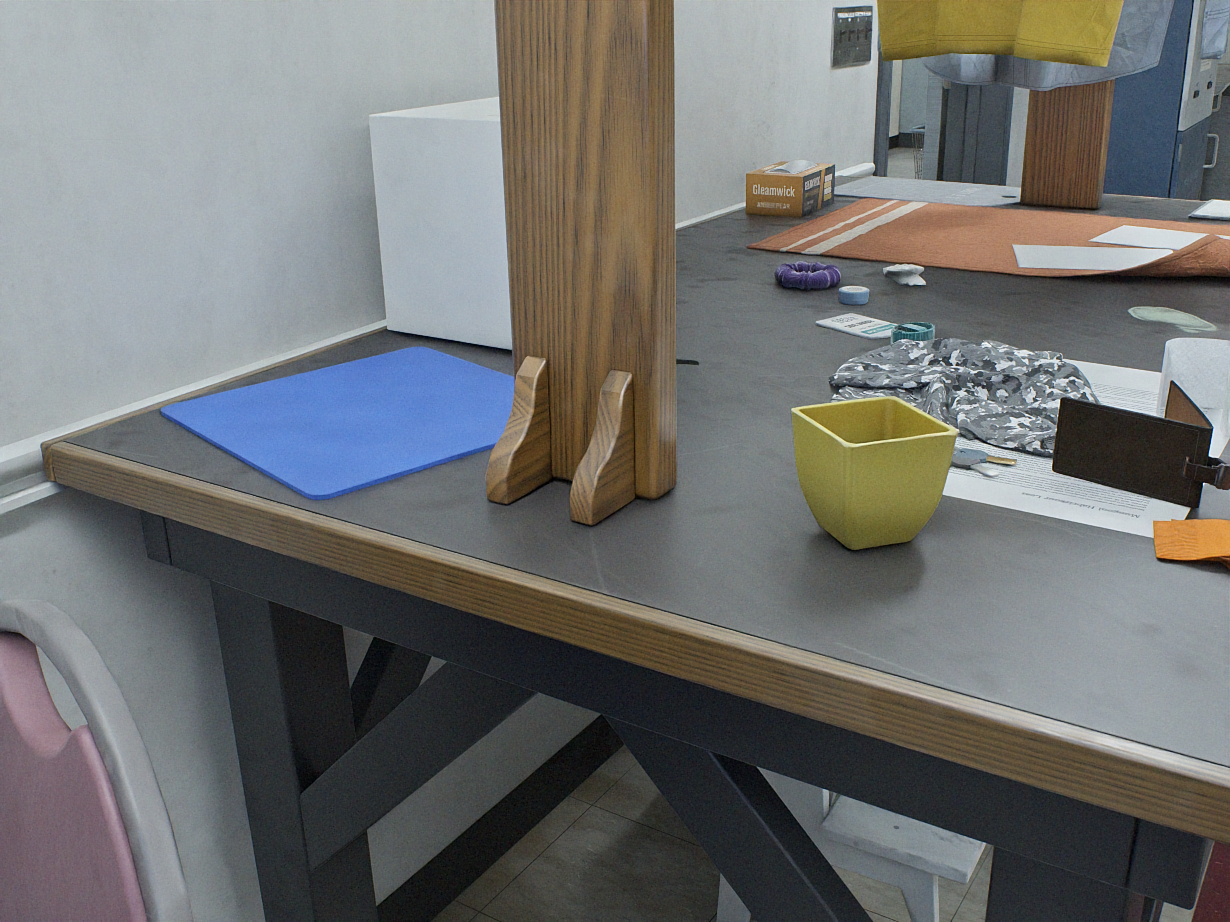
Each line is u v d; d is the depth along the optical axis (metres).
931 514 0.867
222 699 1.402
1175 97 3.547
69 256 1.141
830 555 0.868
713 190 2.163
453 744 1.083
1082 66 1.838
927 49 1.715
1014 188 2.332
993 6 1.645
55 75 1.096
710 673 0.773
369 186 1.454
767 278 1.680
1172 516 0.915
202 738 1.386
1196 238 1.856
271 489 1.007
